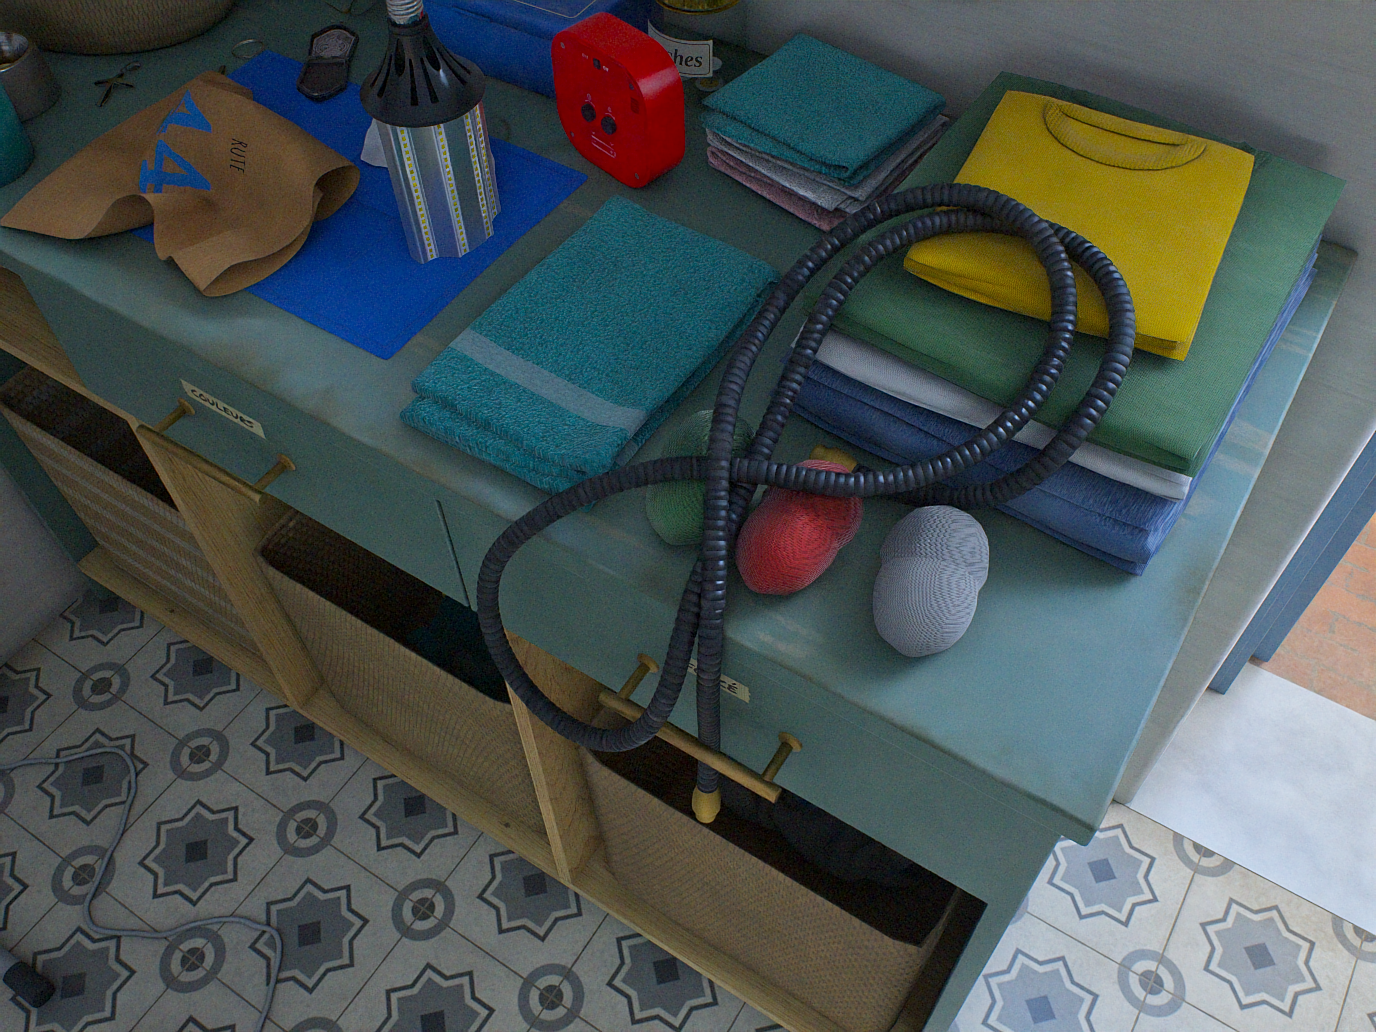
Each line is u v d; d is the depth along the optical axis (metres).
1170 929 1.474
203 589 1.518
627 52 0.864
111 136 0.987
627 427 0.750
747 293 0.836
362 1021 1.423
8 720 1.677
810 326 0.712
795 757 0.782
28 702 1.694
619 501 0.752
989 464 0.720
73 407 1.564
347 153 0.976
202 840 1.565
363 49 1.072
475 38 1.013
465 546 0.842
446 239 0.881
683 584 0.713
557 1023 1.418
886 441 0.749
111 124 1.008
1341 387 0.974
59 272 0.894
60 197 0.925
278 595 1.341
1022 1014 1.416
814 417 0.779
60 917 1.505
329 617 1.291
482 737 1.288
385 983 1.450
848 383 0.754
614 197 0.898
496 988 1.444
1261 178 0.789
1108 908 1.491
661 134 0.893
